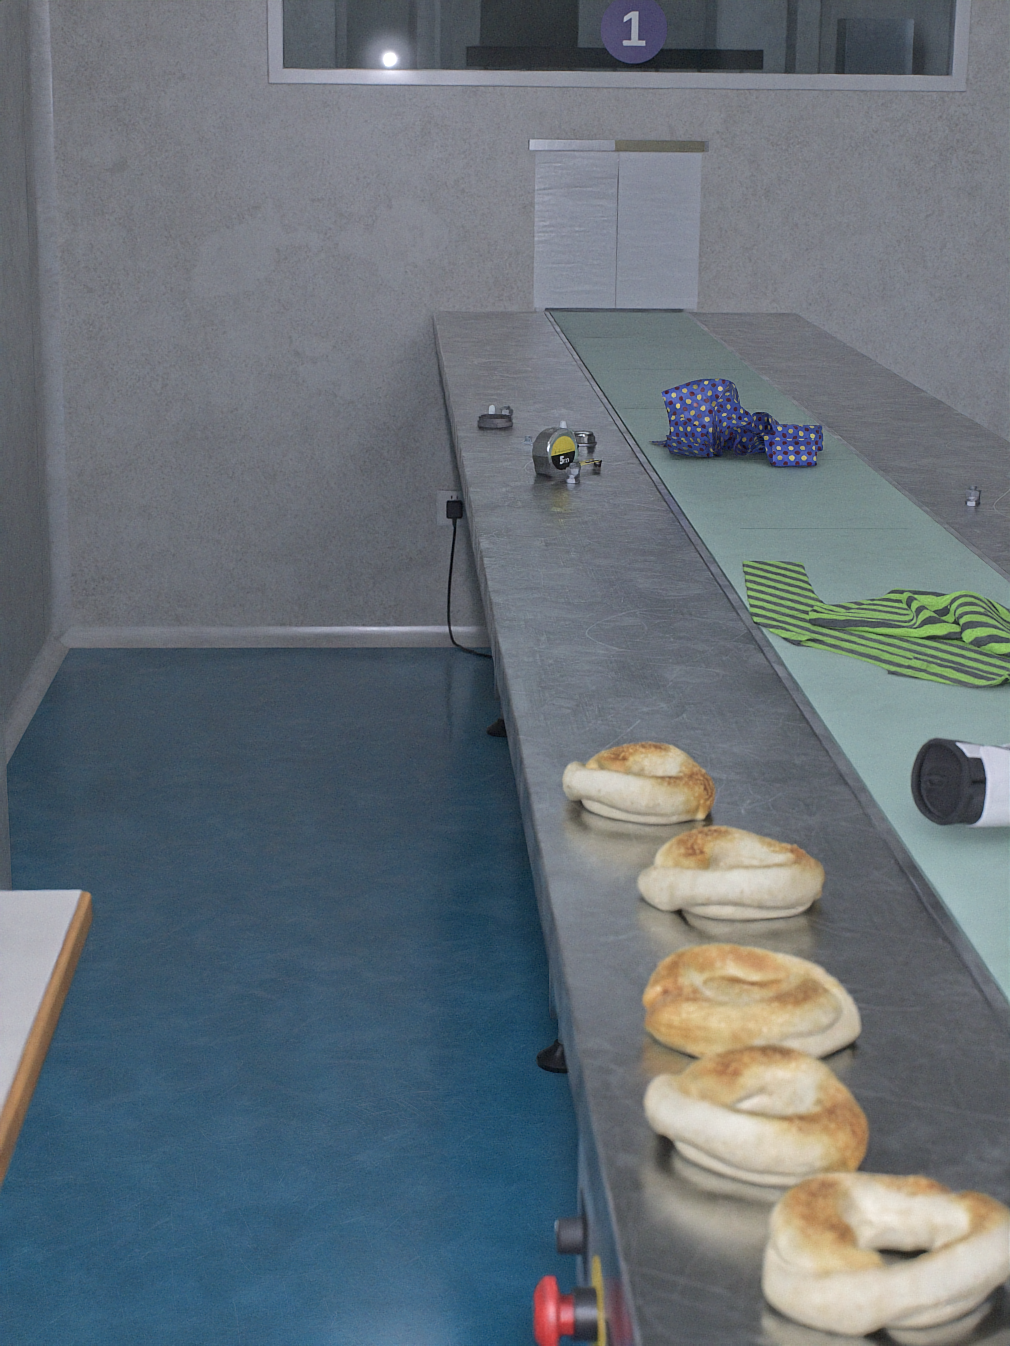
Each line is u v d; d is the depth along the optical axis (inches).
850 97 202.00
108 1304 98.58
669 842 60.91
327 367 205.44
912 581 97.61
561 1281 100.88
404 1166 111.25
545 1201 107.98
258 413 206.13
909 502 115.50
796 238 204.81
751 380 160.16
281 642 210.73
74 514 207.51
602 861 62.95
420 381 206.19
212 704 191.04
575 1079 51.67
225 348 204.53
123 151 199.84
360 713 188.90
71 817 162.05
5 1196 107.85
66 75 198.01
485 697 194.13
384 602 211.06
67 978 55.87
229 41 198.03
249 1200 107.75
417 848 156.48
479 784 170.59
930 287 206.54
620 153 201.80
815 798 68.62
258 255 202.67
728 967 52.83
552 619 90.48
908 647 86.04
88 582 209.13
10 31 186.25
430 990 132.47
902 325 207.26
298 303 203.89
